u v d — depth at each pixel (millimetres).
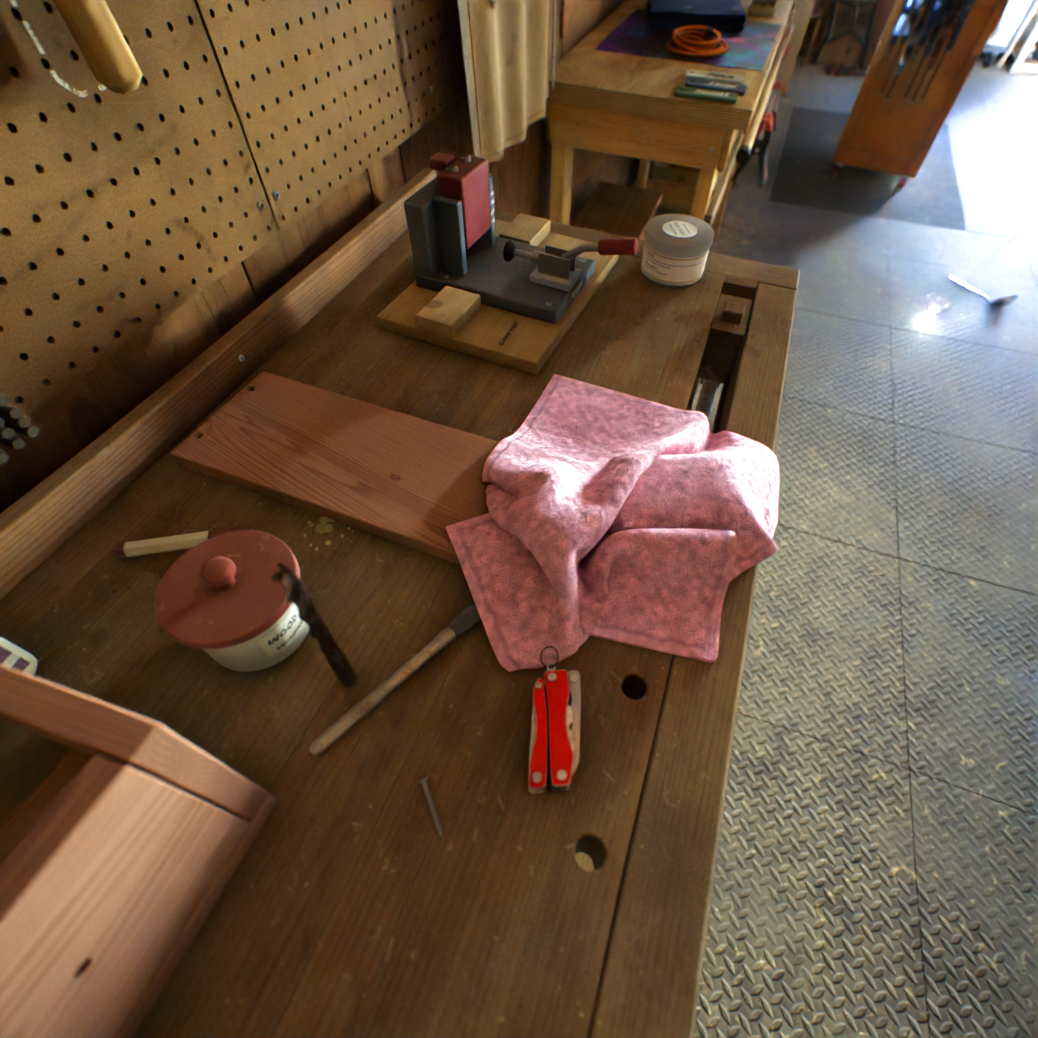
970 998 1033
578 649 462
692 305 775
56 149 458
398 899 355
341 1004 326
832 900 1107
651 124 1338
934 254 2683
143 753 258
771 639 1442
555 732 402
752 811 1197
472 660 453
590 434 608
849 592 1534
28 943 234
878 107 2888
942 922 1095
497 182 1284
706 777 404
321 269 722
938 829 1190
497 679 444
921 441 1905
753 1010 1007
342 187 770
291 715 422
